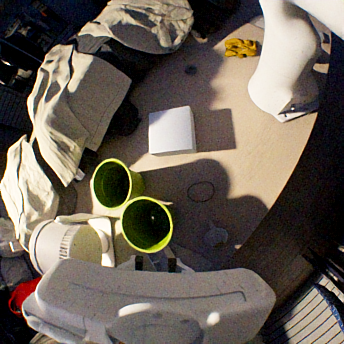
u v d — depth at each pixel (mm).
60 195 518
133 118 446
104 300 80
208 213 372
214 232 321
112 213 460
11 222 710
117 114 435
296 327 455
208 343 59
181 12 331
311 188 902
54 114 312
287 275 868
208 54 411
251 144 354
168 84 443
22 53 996
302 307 587
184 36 378
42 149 391
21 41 945
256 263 984
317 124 909
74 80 331
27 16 736
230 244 346
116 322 64
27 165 491
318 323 312
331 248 744
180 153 392
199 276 123
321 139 892
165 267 383
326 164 863
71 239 282
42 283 71
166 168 419
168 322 66
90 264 120
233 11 392
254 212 336
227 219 356
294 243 899
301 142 309
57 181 532
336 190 804
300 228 899
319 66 282
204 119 398
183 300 92
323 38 244
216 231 322
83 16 2075
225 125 379
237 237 342
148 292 97
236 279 114
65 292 75
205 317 68
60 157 389
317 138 907
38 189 451
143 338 62
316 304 482
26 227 397
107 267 123
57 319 52
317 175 891
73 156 394
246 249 1030
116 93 372
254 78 314
